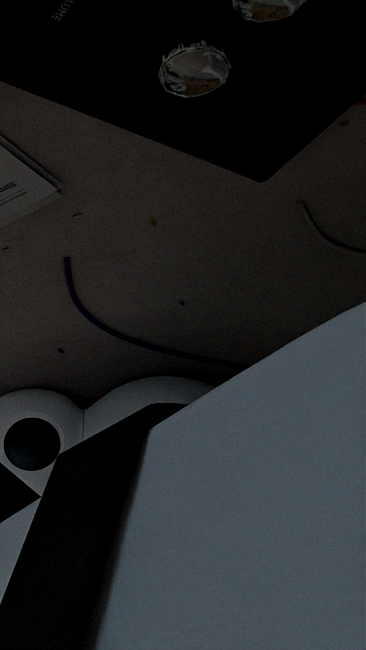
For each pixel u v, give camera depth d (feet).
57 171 1.334
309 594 0.211
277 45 1.043
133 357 1.677
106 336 1.626
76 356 1.663
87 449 0.300
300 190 1.397
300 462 0.239
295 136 1.116
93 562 0.255
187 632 0.227
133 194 1.379
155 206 1.401
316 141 1.327
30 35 0.984
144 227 1.432
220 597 0.227
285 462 0.242
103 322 1.597
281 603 0.214
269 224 1.447
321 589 0.210
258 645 0.211
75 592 0.251
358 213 1.443
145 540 0.258
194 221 1.431
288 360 0.267
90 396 1.758
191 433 0.275
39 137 1.285
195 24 1.000
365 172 1.379
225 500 0.247
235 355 1.696
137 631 0.238
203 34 0.993
